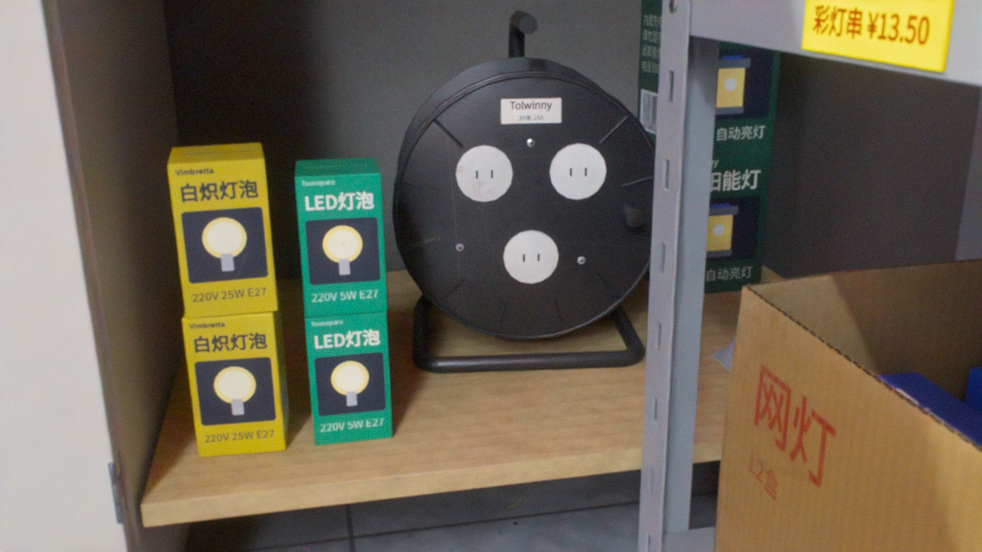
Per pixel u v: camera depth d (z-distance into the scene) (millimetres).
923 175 860
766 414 502
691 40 543
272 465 701
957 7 303
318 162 709
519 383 832
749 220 1031
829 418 438
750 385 519
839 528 438
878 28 342
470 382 835
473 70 894
